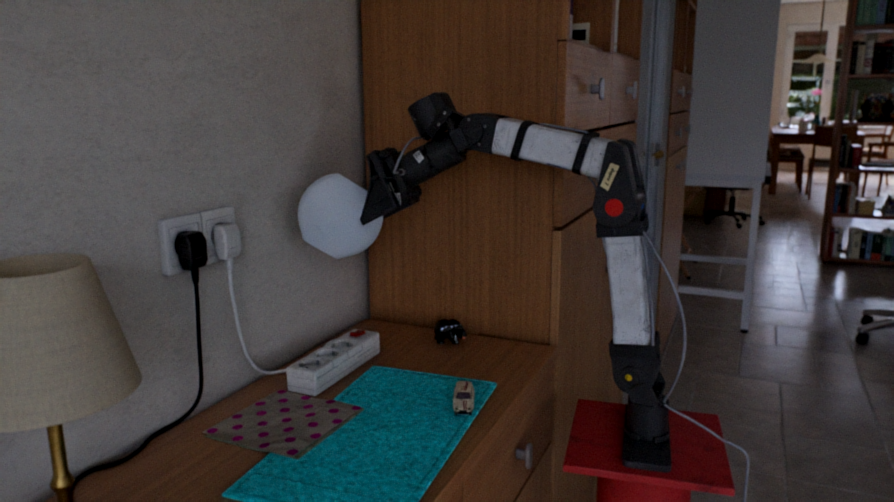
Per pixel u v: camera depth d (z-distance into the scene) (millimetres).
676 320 3780
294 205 1222
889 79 4816
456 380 1126
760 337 3502
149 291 940
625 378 1042
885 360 3186
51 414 606
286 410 1028
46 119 783
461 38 1269
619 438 1085
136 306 922
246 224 1110
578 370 1498
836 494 2124
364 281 1470
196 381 1036
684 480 965
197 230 996
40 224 787
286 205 1201
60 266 704
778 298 4169
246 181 1101
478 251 1341
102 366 643
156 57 918
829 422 2589
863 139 7980
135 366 697
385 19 1327
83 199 835
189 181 990
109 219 871
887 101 4692
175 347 991
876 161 7822
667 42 2244
